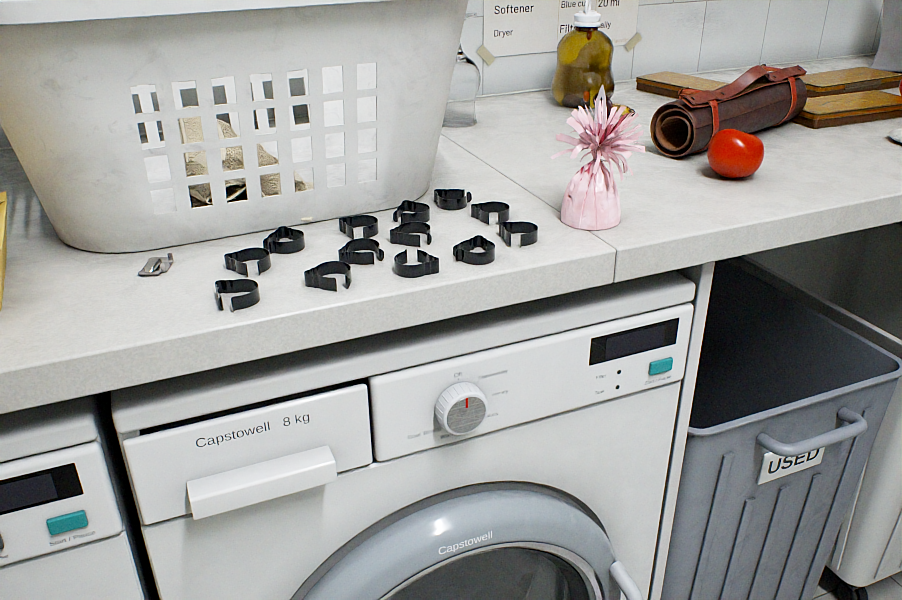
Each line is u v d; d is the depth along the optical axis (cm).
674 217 82.4
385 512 80.8
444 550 79.9
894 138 105.0
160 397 65.9
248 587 77.9
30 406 59.0
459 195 87.4
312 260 73.6
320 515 77.5
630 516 97.5
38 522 65.1
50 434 62.5
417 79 77.6
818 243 169.0
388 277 70.2
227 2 64.2
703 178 93.5
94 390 60.5
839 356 126.1
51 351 59.3
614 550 99.3
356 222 80.5
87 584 70.2
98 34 63.1
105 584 71.0
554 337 79.4
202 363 63.1
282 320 64.3
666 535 104.1
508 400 80.2
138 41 64.6
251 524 74.6
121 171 70.2
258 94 99.2
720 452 105.4
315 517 77.4
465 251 72.1
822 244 169.7
